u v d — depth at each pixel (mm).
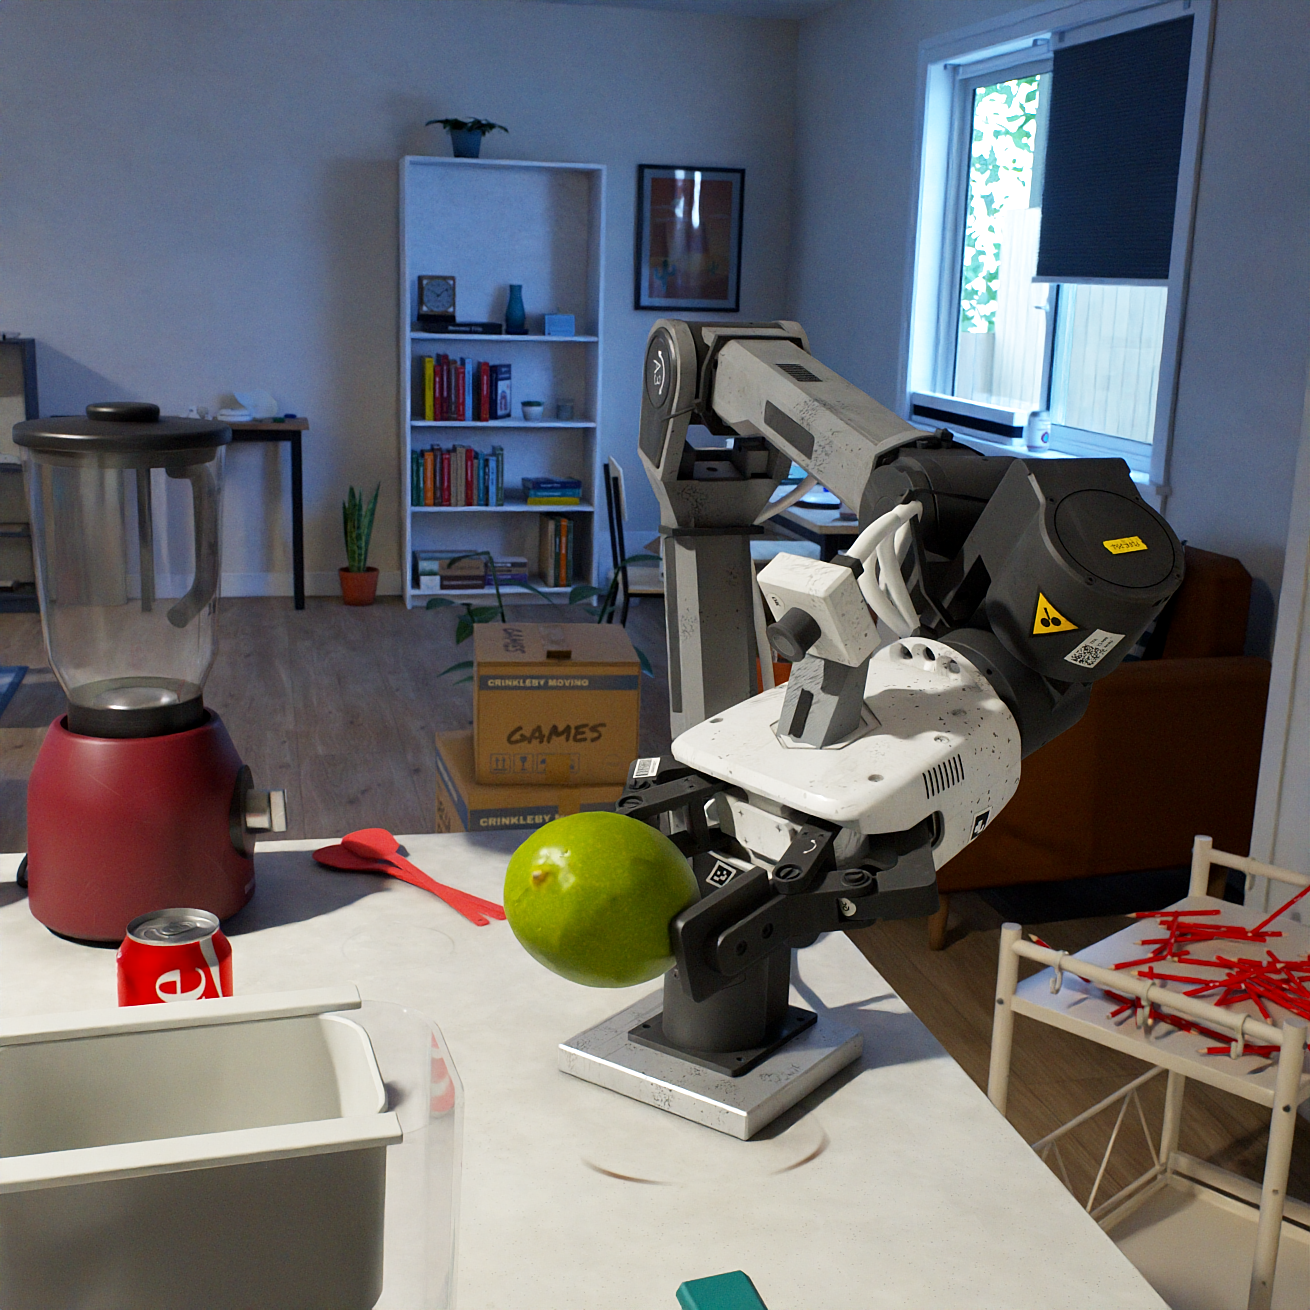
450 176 6801
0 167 6437
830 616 580
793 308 7174
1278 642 2767
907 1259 840
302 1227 518
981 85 5557
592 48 6836
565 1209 875
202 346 6760
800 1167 923
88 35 6400
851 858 590
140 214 6591
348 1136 504
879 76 6126
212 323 6748
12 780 4496
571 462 7192
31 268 6546
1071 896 3886
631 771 656
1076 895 3894
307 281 6794
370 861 1361
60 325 6619
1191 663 3564
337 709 5307
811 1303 801
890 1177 915
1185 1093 2955
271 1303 522
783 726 614
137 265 6632
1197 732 3545
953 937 3623
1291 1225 2474
